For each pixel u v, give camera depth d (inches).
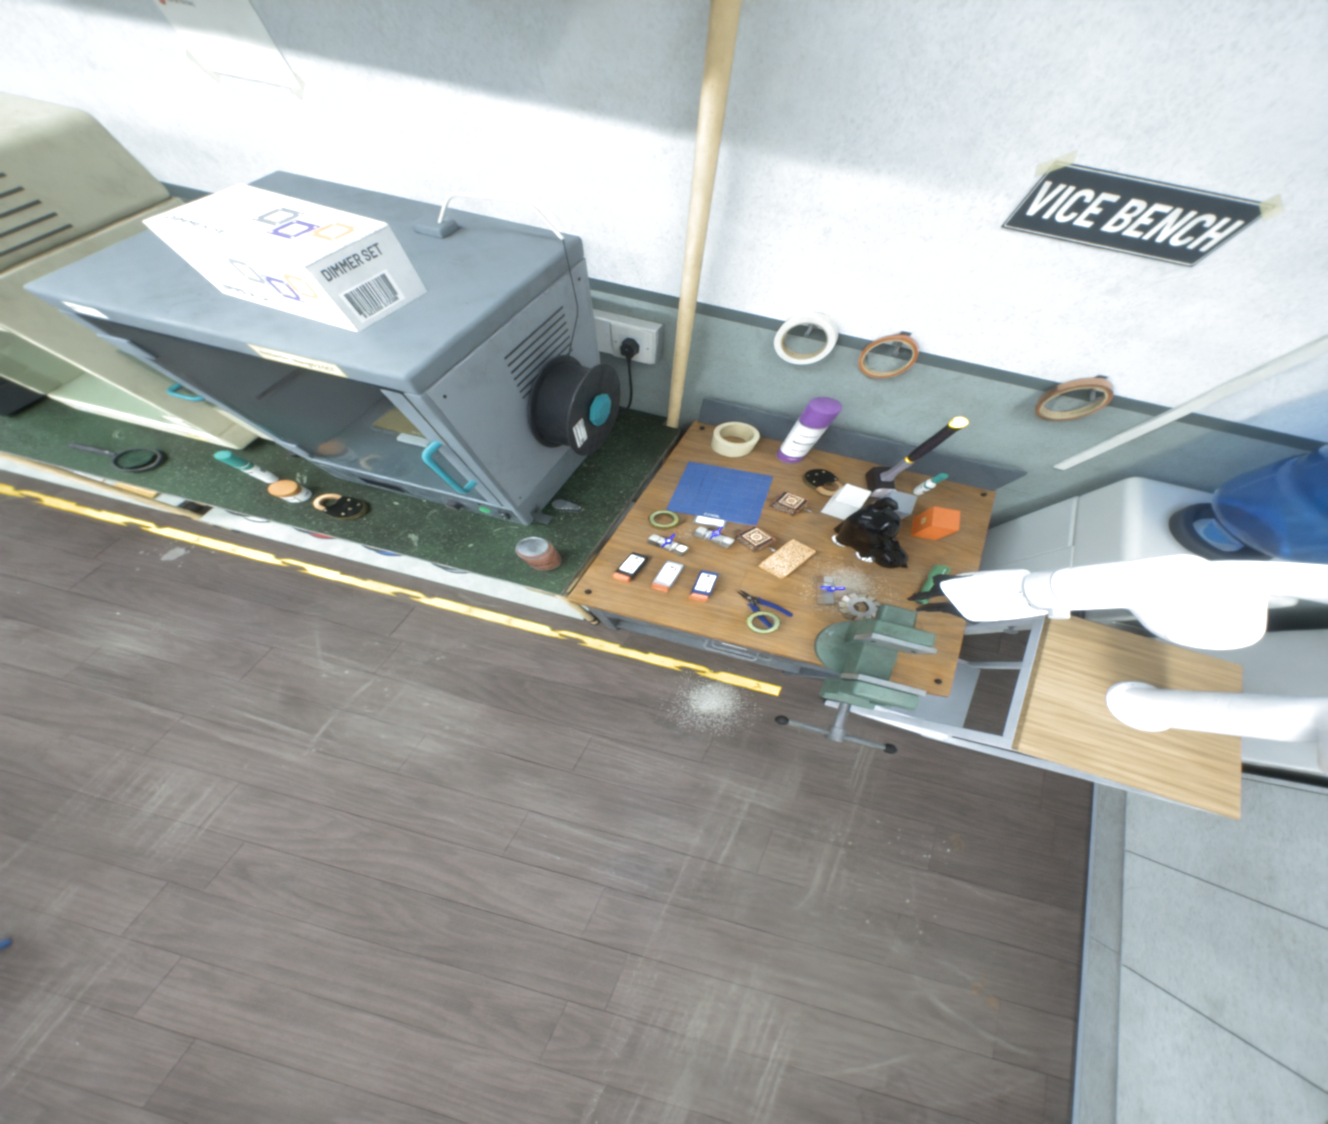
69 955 42.03
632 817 50.57
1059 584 17.99
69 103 25.44
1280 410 24.85
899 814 52.74
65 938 42.54
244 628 56.90
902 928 47.75
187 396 27.03
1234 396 24.74
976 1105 41.97
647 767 53.03
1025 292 22.13
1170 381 24.84
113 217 22.60
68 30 21.59
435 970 43.46
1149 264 19.61
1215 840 41.64
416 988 42.77
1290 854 37.09
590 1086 40.66
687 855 49.31
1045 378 26.74
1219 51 13.65
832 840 51.01
